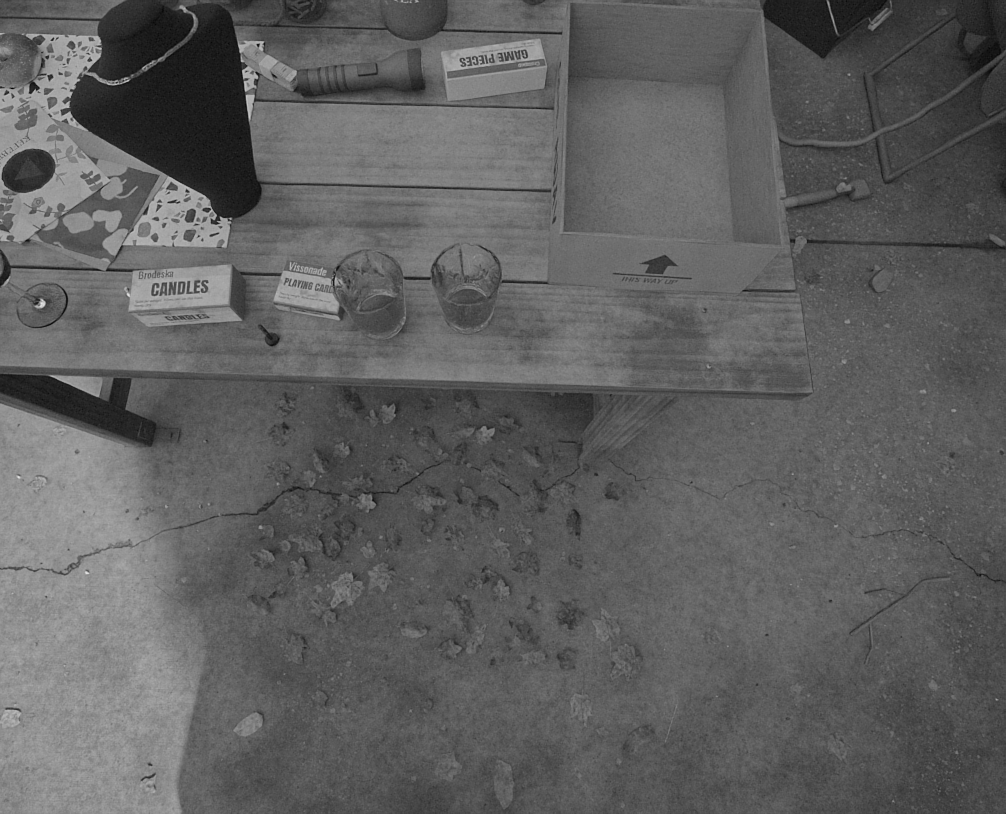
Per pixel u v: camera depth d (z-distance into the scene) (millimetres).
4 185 797
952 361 1583
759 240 696
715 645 1376
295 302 728
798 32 1884
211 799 1284
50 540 1445
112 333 740
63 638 1379
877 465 1501
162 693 1345
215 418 1536
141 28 516
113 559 1431
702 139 822
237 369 726
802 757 1309
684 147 818
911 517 1462
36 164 807
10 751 1311
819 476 1492
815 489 1483
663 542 1445
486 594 1409
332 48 874
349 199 797
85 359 730
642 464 1501
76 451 1509
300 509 1459
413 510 1467
